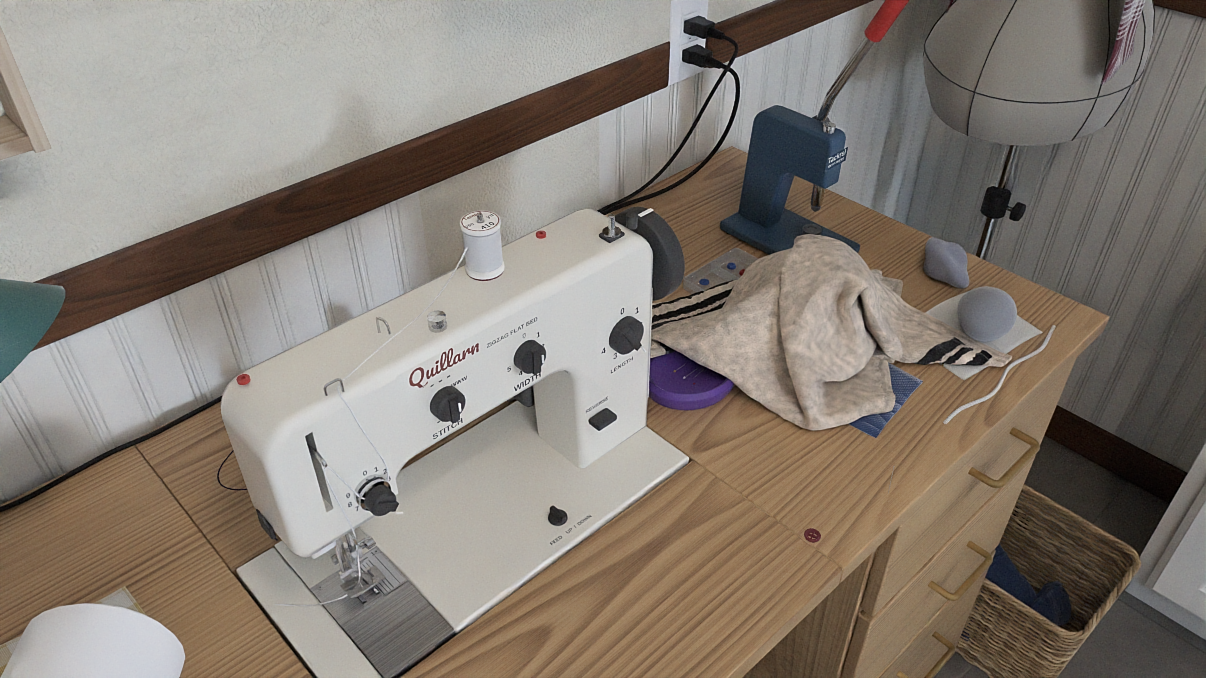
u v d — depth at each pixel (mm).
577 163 1224
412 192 1041
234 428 643
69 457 915
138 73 793
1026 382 1005
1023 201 1820
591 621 775
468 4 991
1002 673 1538
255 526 852
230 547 833
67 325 840
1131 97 1593
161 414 965
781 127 1117
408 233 1080
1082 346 1066
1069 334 1068
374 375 652
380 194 1012
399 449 698
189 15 800
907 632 1195
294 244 980
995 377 1011
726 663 745
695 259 1184
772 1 1351
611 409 879
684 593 796
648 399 983
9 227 780
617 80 1185
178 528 850
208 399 996
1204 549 1446
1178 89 1535
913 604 1142
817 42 1480
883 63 1654
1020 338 1061
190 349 952
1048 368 1023
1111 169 1670
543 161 1178
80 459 925
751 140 1162
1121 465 1902
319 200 962
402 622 770
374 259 1063
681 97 1309
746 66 1380
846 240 1189
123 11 763
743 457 919
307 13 872
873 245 1209
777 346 979
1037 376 1012
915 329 1059
